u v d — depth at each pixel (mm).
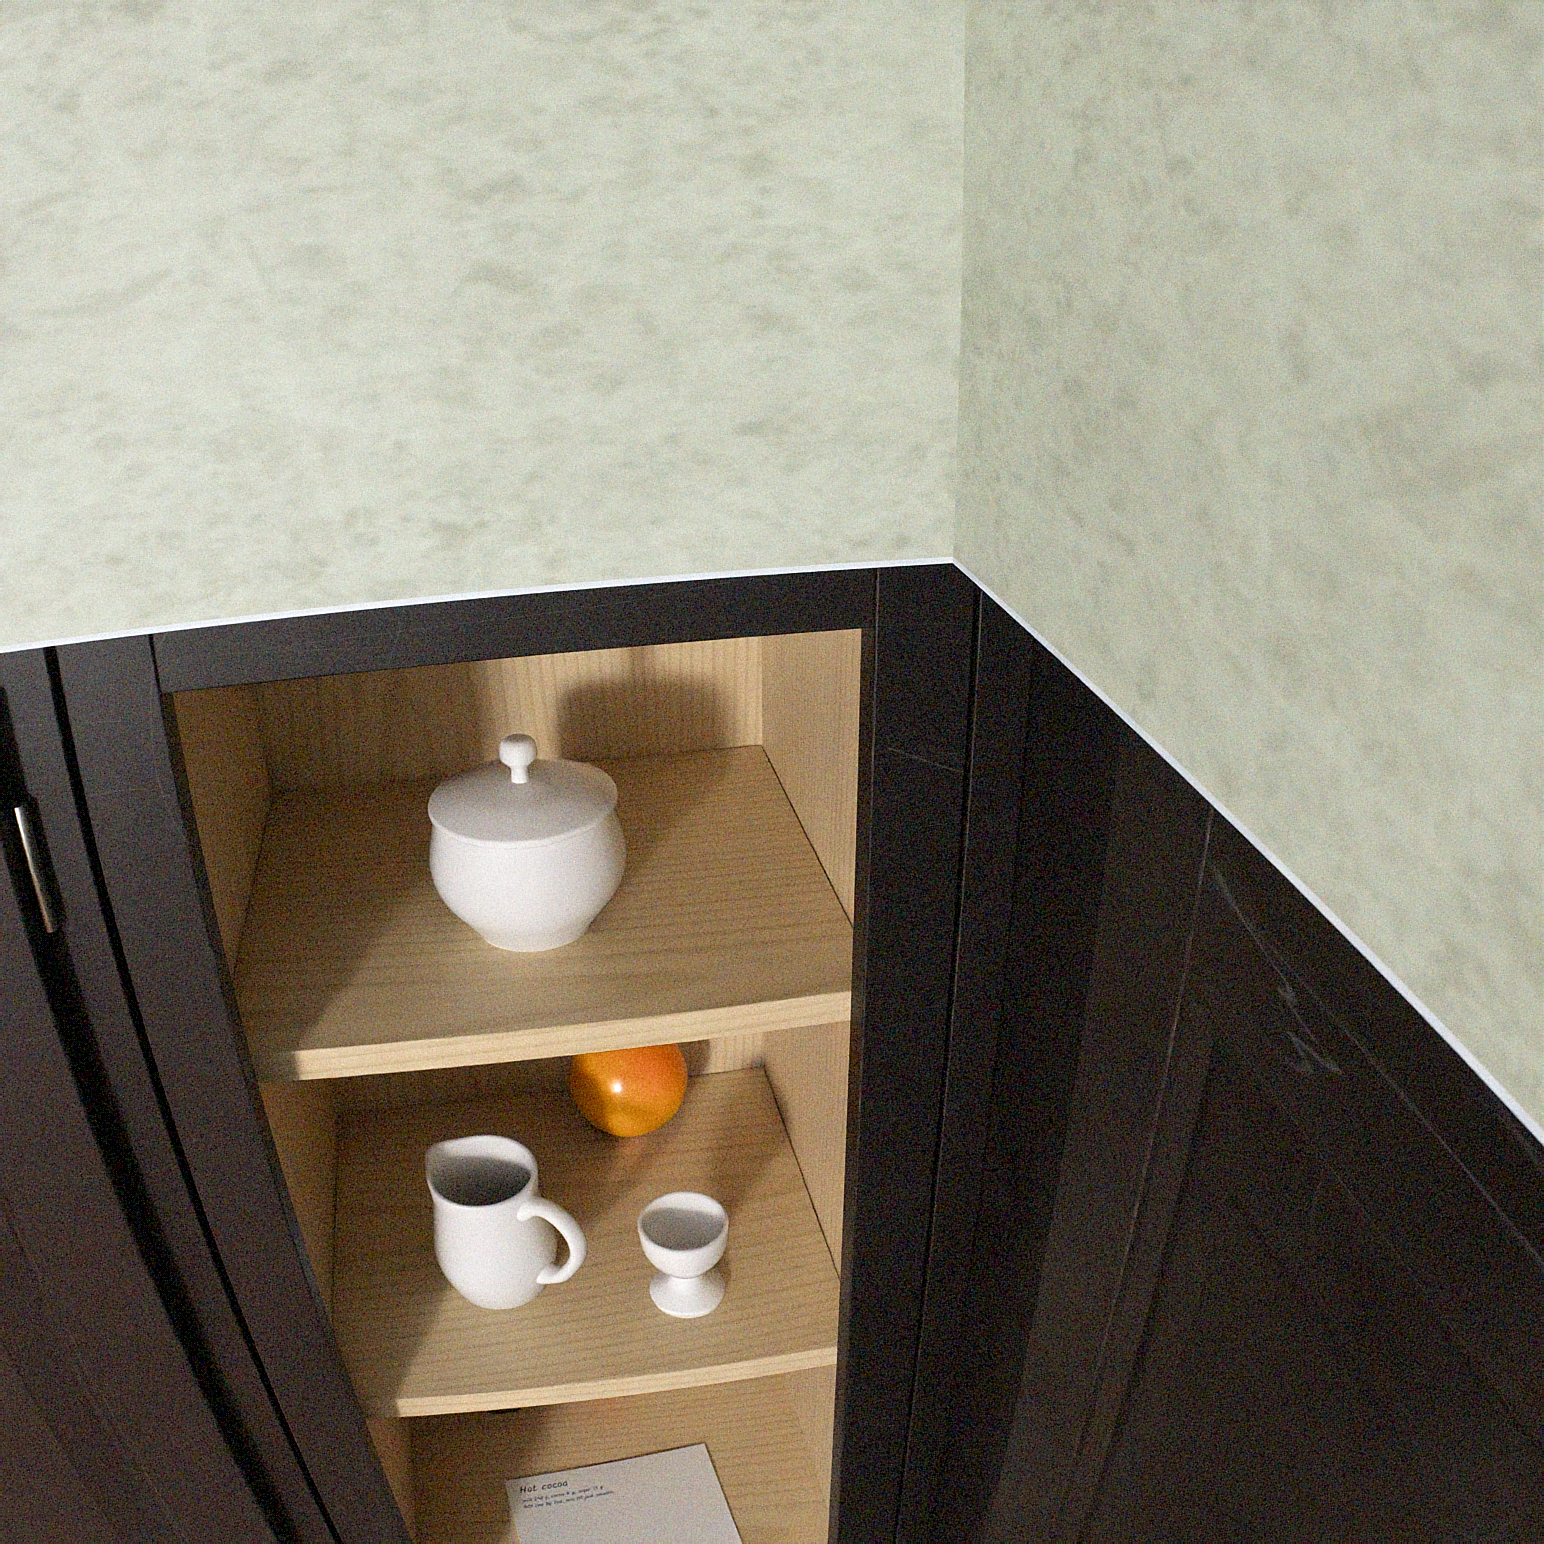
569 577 399
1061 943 502
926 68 357
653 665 794
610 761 808
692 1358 693
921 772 515
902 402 399
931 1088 582
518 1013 582
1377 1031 273
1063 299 320
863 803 525
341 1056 557
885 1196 605
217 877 593
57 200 316
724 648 799
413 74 327
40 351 333
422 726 777
